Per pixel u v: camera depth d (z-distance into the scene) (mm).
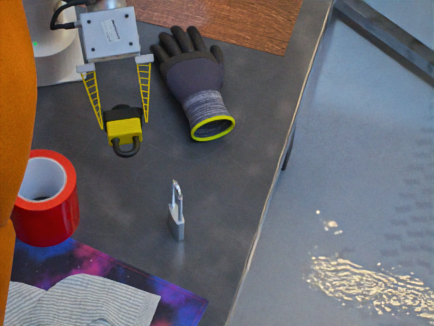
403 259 2620
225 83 1908
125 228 1734
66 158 1683
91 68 1657
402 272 2600
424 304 2553
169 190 1778
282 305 2538
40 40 1829
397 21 3057
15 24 810
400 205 2708
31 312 1633
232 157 1820
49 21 1802
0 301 820
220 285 1683
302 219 2674
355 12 2927
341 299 2553
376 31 2909
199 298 1668
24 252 1701
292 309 2533
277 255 2614
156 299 1660
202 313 1653
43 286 1669
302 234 2650
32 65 802
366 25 2925
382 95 2903
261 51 1953
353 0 2940
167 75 1862
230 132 1849
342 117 2856
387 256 2623
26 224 1661
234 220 1750
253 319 2515
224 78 1915
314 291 2562
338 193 2721
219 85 1853
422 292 2571
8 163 778
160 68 1875
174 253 1712
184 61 1869
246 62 1937
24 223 1661
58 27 1663
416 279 2590
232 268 1701
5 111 769
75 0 1628
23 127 780
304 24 1994
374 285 2577
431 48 3005
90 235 1724
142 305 1653
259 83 1911
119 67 1920
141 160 1810
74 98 1878
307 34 1980
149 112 1866
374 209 2698
